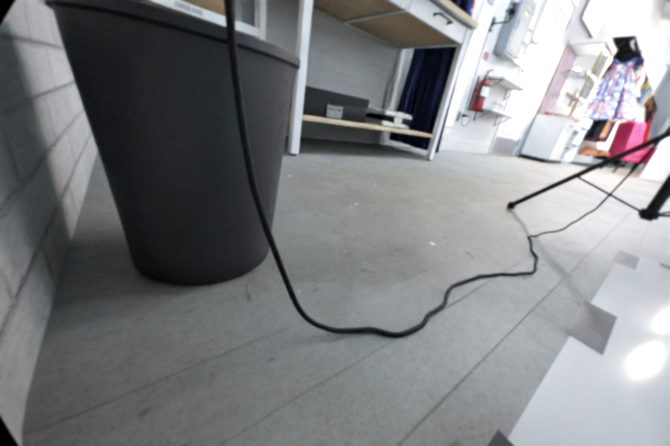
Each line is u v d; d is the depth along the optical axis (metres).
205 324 0.308
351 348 0.313
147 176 0.281
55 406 0.214
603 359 0.371
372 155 1.724
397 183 1.127
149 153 0.269
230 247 0.356
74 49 0.239
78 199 0.487
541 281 0.550
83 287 0.328
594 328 0.432
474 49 2.431
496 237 0.743
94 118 0.268
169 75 0.239
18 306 0.225
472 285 0.488
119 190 0.300
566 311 0.465
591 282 0.588
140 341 0.276
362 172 1.203
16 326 0.217
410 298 0.421
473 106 2.977
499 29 2.823
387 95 2.202
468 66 2.494
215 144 0.282
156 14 0.215
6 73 0.265
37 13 0.403
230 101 0.271
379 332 0.339
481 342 0.359
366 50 1.956
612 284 0.595
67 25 0.231
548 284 0.544
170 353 0.269
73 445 0.195
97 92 0.249
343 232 0.599
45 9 0.458
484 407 0.275
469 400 0.279
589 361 0.362
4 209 0.226
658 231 1.173
